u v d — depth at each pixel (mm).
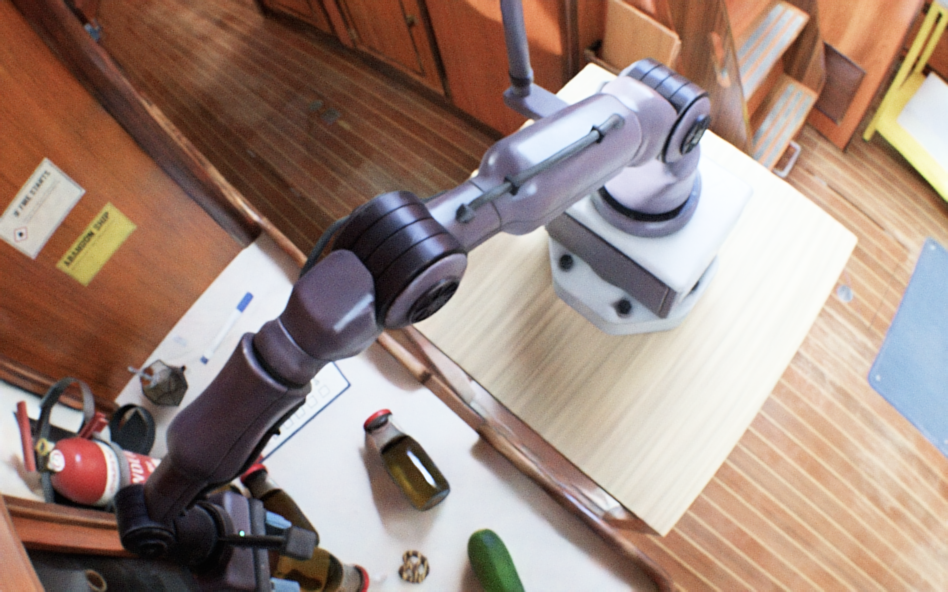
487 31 1475
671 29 1161
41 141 494
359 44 2135
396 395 772
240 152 2208
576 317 760
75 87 494
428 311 357
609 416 704
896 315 1531
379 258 322
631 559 617
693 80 1248
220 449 335
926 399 1405
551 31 1282
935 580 1169
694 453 667
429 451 736
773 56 1293
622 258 623
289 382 328
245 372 318
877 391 1456
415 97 2157
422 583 669
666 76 457
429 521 700
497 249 816
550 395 726
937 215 1631
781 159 1727
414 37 1775
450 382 1289
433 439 742
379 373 788
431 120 2097
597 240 635
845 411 1461
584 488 1384
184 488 351
